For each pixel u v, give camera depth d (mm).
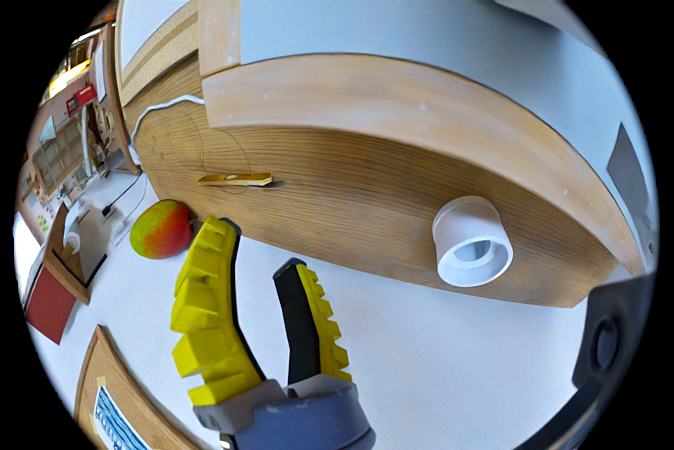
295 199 184
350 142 128
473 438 83
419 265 198
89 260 193
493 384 133
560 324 159
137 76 82
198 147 167
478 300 232
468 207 118
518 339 171
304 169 156
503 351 165
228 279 58
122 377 76
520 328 183
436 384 153
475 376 150
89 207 366
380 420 128
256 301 227
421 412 130
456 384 148
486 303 226
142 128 162
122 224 273
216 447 77
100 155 380
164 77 100
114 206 365
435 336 199
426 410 131
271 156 155
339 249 219
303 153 145
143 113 134
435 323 212
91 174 392
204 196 230
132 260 235
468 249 146
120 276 202
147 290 202
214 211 248
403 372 169
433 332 203
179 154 183
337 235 203
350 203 168
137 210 349
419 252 184
